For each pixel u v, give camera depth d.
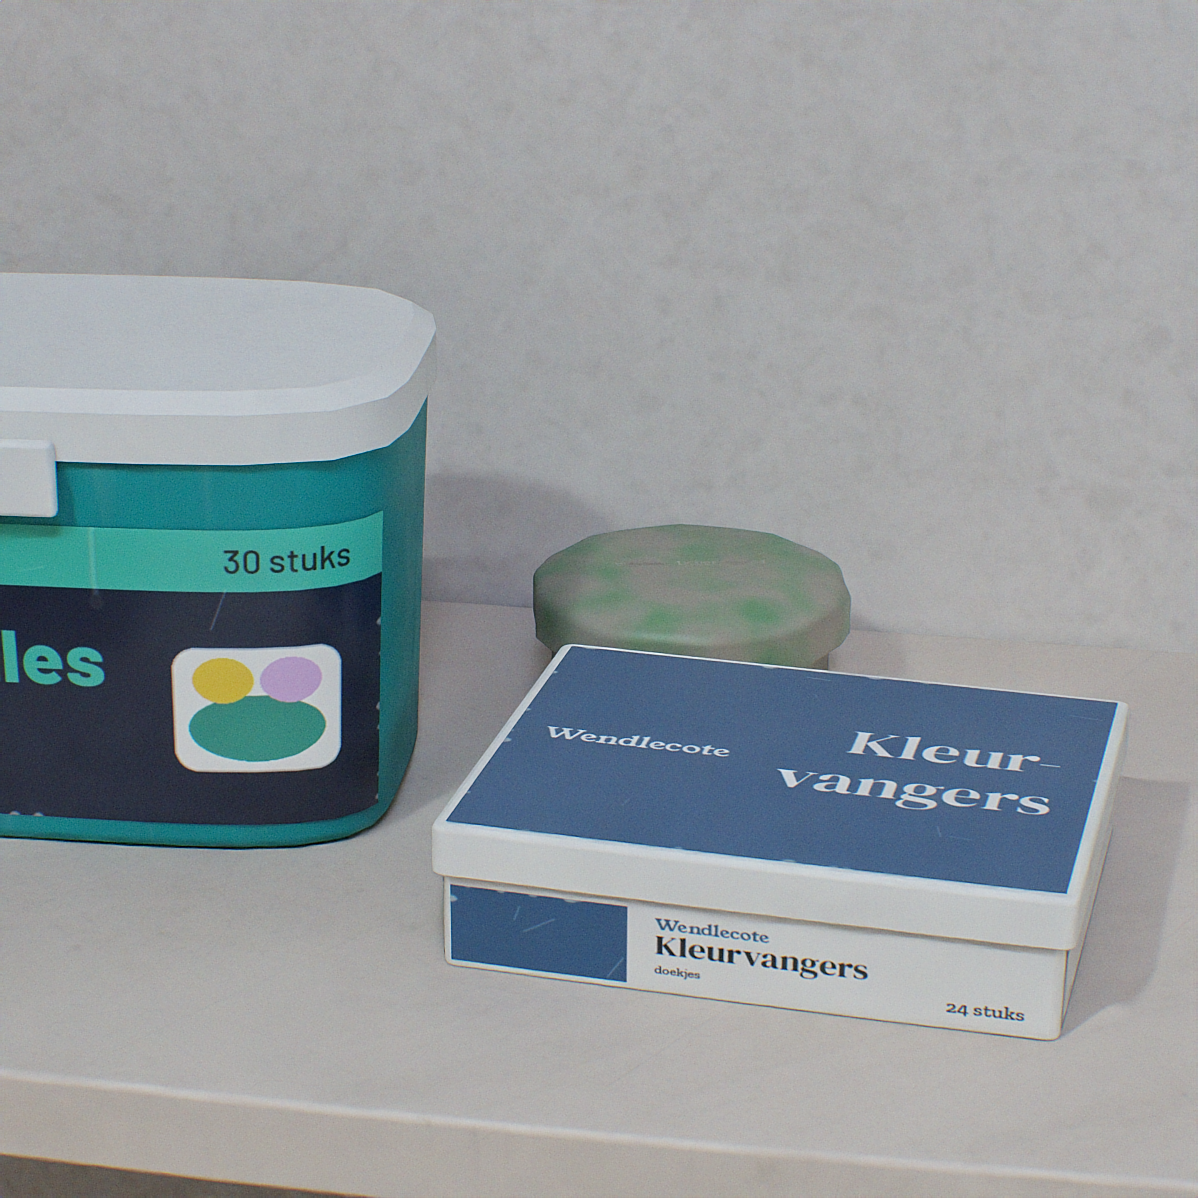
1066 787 0.675
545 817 0.660
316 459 0.682
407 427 0.703
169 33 0.830
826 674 0.735
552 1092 0.620
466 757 0.774
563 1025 0.646
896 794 0.672
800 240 0.821
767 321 0.831
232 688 0.703
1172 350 0.814
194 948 0.676
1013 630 0.851
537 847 0.651
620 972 0.659
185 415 0.675
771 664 0.766
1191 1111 0.612
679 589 0.778
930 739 0.700
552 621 0.779
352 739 0.716
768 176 0.816
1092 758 0.690
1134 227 0.804
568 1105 0.615
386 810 0.740
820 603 0.778
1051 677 0.824
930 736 0.701
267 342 0.714
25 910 0.692
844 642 0.847
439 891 0.704
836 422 0.838
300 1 0.820
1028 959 0.633
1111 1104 0.615
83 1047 0.634
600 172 0.824
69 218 0.854
